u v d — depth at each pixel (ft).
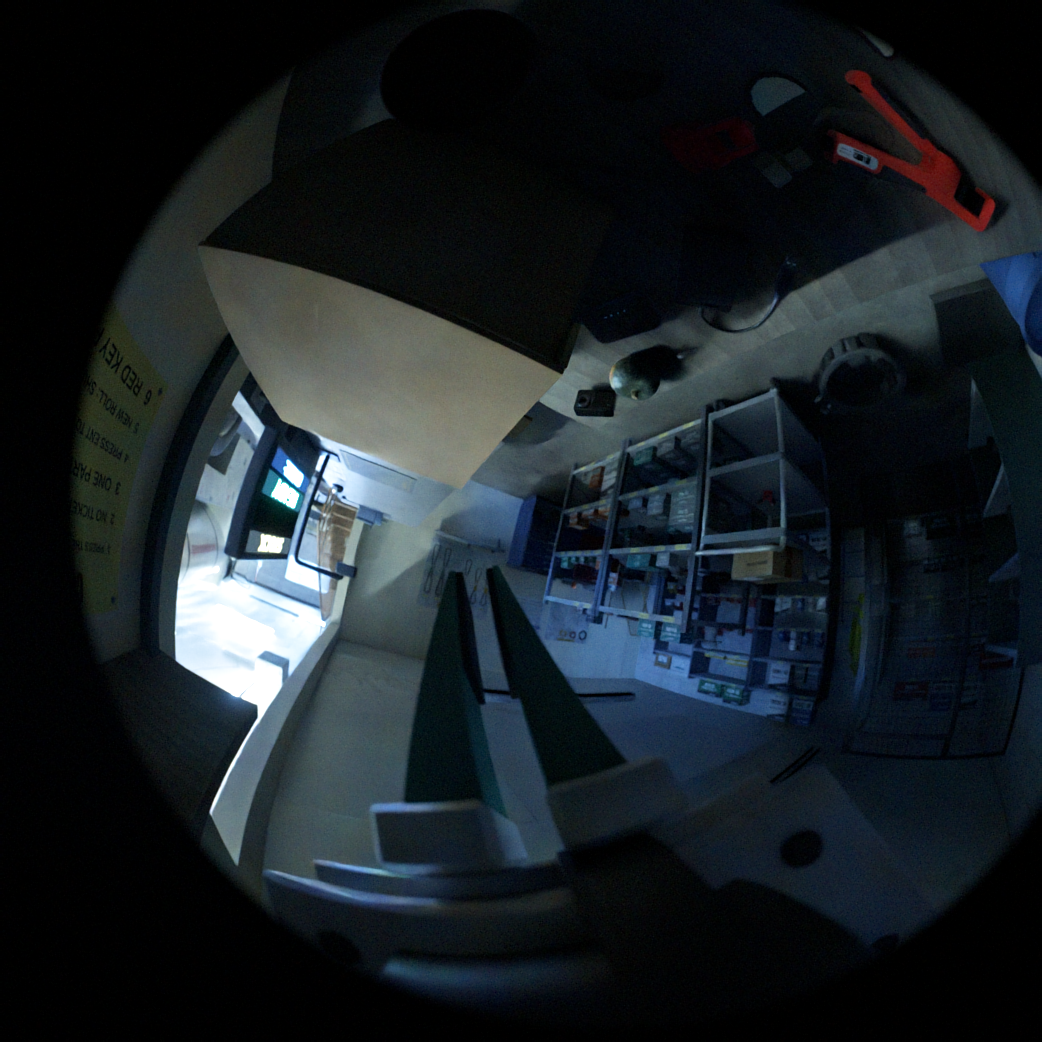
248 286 0.268
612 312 1.151
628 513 8.028
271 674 8.506
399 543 11.197
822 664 8.635
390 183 0.369
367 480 4.031
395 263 0.385
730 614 13.902
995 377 2.262
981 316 1.810
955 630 5.945
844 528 10.914
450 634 0.211
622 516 8.061
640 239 0.861
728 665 12.924
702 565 5.573
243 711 0.560
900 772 3.721
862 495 6.982
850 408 4.379
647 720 9.698
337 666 6.624
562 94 0.379
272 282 0.285
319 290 0.336
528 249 0.547
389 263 0.378
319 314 0.391
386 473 3.434
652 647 16.861
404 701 6.507
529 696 0.176
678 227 0.790
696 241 0.792
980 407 2.993
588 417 2.015
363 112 0.265
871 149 0.267
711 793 4.761
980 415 3.131
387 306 0.395
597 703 11.015
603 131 0.501
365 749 3.671
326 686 5.175
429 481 3.436
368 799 2.441
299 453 2.547
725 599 13.005
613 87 0.340
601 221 0.705
